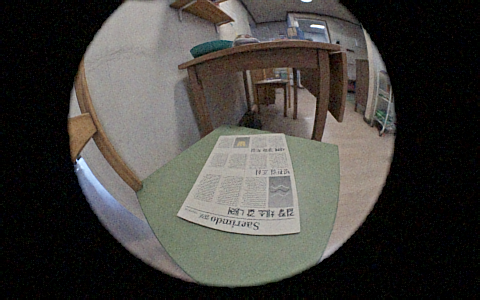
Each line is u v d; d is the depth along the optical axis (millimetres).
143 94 366
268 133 351
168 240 100
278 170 214
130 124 320
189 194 191
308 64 326
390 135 388
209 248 96
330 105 404
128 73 285
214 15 609
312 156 224
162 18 338
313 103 1673
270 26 2700
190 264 65
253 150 287
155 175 248
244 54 400
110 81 221
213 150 315
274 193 169
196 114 689
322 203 121
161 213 149
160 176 245
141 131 367
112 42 172
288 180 185
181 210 155
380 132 500
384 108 527
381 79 430
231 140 344
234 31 1193
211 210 157
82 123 62
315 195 140
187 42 546
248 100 1411
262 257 74
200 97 560
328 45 228
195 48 434
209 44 415
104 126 217
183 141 592
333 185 139
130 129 320
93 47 101
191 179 233
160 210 156
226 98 1058
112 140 247
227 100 1078
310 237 78
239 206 160
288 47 309
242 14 1532
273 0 1337
